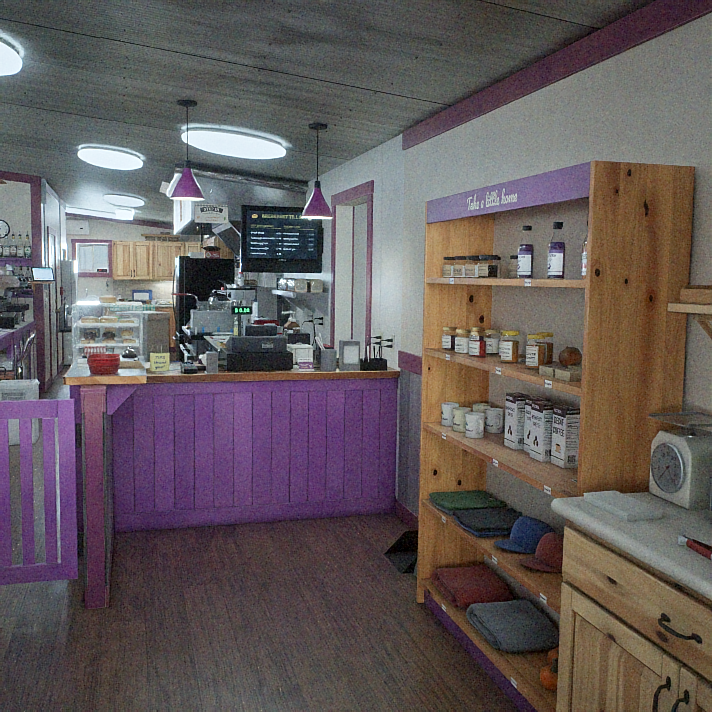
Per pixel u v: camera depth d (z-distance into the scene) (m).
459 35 3.073
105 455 3.558
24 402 3.449
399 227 5.009
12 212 9.707
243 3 2.994
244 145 5.515
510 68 3.393
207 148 5.701
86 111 5.373
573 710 2.136
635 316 2.343
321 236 6.939
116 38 3.626
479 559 3.781
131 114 5.328
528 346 2.826
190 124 5.417
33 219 9.763
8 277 8.951
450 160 4.199
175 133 5.822
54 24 3.518
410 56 3.393
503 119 3.598
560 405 2.845
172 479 4.730
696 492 2.105
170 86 4.412
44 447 3.495
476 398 3.696
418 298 4.692
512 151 3.517
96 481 3.549
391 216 5.160
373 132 5.014
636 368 2.361
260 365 4.912
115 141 6.493
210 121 5.258
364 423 5.031
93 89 4.690
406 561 4.247
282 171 7.082
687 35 2.406
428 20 2.941
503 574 3.585
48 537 3.536
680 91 2.440
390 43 3.262
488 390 3.709
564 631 2.174
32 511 3.507
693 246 2.392
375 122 4.720
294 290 6.855
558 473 2.710
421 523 3.679
